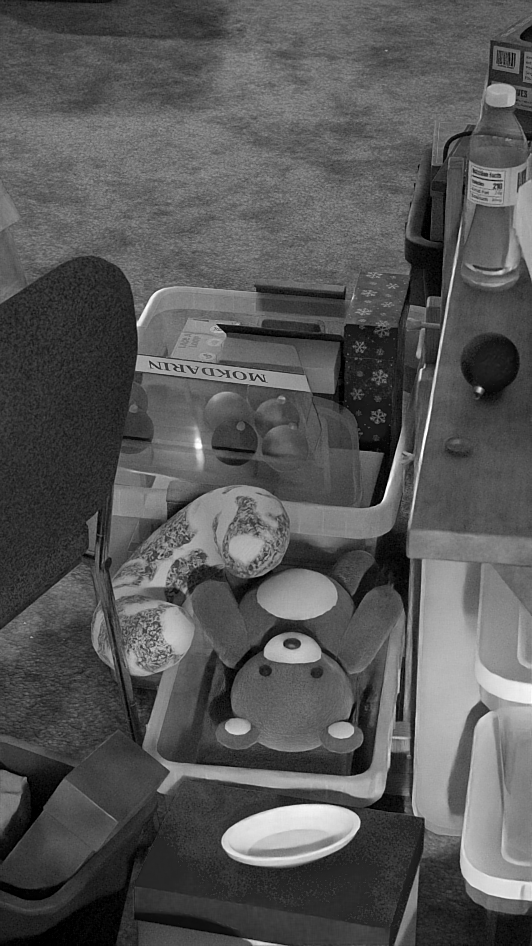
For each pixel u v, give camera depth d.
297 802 2.569
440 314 2.800
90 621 3.313
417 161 4.783
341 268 4.335
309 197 4.618
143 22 5.496
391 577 3.422
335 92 5.114
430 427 2.280
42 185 4.657
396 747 2.943
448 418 2.296
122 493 3.620
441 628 2.720
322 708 2.653
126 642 2.749
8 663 3.222
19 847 2.463
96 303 2.366
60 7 5.581
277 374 3.115
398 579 3.417
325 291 3.448
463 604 2.694
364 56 5.312
